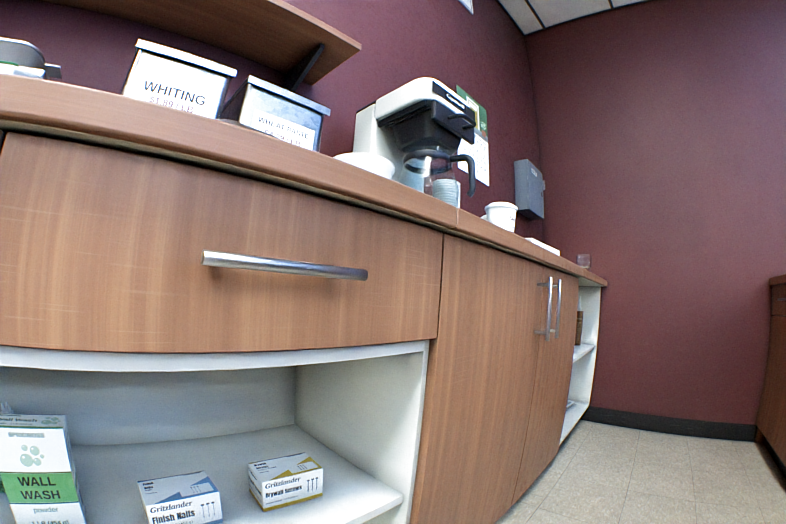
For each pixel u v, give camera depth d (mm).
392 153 800
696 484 745
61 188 177
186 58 347
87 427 441
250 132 267
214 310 271
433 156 690
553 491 981
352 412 611
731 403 1015
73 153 181
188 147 231
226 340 278
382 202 381
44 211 168
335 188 335
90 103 170
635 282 1569
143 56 310
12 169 145
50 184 170
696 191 1290
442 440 513
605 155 1734
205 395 625
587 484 984
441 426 509
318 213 349
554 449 1079
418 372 504
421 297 468
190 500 328
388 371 552
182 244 252
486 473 646
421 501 479
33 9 302
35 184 161
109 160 204
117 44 465
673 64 1310
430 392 495
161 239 239
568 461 1204
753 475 610
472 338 569
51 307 173
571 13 1759
